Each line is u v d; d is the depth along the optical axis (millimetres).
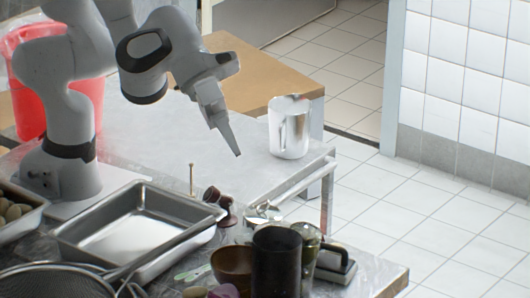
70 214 3498
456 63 5473
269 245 3113
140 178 3657
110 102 4241
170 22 3037
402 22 5535
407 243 5252
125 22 3157
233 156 3977
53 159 3527
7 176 3667
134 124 4125
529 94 5336
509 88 5376
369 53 6656
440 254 5193
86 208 3412
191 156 3972
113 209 3472
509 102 5398
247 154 3990
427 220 5394
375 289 3267
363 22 6959
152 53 2993
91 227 3419
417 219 5398
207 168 3916
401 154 5772
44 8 3371
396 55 5606
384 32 6864
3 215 3409
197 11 6264
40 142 3826
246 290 3242
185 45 3019
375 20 6983
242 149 4013
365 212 5433
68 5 3353
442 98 5565
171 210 3498
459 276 5072
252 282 3082
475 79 5448
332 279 3283
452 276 5071
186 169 3909
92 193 3568
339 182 5624
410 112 5674
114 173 3676
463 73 5470
